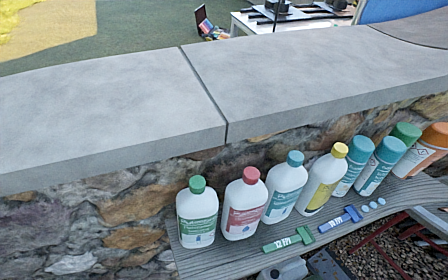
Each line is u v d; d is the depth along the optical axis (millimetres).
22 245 612
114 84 611
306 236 641
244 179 513
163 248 897
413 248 1559
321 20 2101
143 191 621
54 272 775
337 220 668
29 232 582
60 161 441
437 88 667
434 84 650
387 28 883
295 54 711
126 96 574
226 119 516
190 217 523
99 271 852
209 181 684
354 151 620
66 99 569
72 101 563
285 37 796
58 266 752
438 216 929
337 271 1443
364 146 610
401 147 605
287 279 1251
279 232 664
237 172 668
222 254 626
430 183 761
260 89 587
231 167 650
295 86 594
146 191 626
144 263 903
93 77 635
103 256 799
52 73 655
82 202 593
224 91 584
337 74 634
